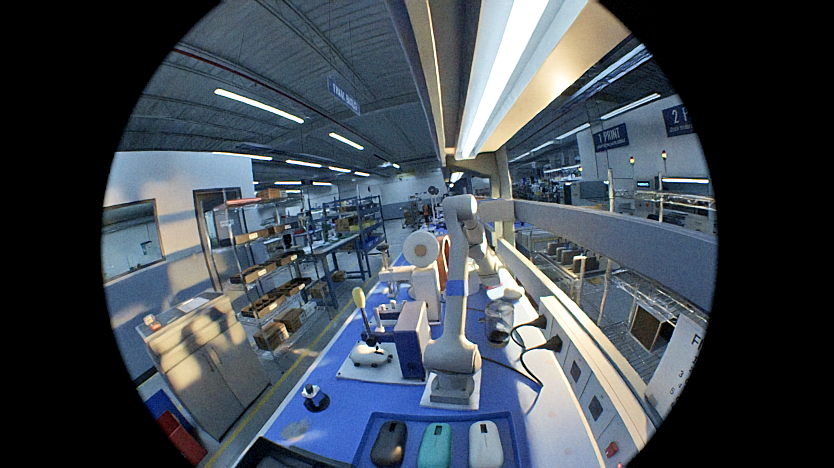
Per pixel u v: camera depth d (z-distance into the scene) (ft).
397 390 1.541
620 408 0.458
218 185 8.401
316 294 9.698
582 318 1.156
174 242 5.851
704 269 0.223
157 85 4.298
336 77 12.862
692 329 0.269
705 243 0.220
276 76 10.266
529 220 1.975
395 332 1.521
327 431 1.129
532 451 0.769
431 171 48.887
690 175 2.774
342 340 2.350
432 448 0.883
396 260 5.551
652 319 1.791
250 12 4.098
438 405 1.304
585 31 0.395
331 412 1.317
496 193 4.346
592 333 0.982
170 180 5.474
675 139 4.065
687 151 3.530
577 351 0.926
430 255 2.402
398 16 0.479
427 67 0.694
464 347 1.322
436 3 0.418
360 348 1.934
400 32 0.575
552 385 1.221
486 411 1.188
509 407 1.166
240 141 17.929
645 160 6.715
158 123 7.273
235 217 9.982
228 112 11.536
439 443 0.917
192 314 2.923
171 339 2.252
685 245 0.309
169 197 5.519
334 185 53.721
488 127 1.784
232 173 9.314
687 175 2.919
